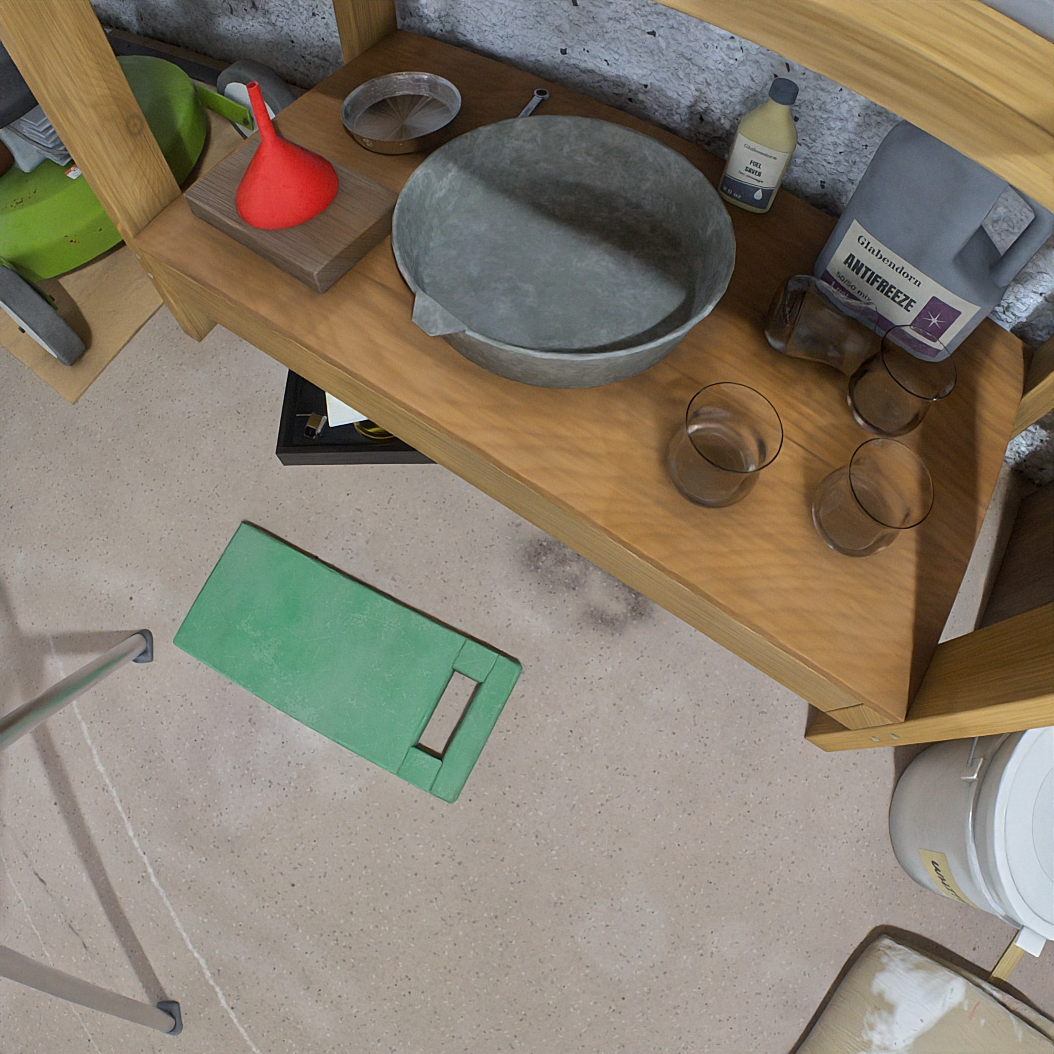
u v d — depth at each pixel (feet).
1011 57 0.409
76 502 2.816
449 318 1.907
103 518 2.796
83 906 2.251
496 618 2.719
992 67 0.426
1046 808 1.766
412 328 2.224
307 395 3.010
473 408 2.131
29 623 2.622
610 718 2.605
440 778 2.433
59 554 2.732
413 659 2.573
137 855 2.340
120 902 2.271
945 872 2.048
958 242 1.765
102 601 2.673
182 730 2.518
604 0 2.298
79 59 1.680
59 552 2.735
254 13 3.362
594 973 2.281
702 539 2.016
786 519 2.046
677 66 2.412
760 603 1.957
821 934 2.333
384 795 2.480
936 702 1.733
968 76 0.446
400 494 2.875
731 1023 2.216
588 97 2.671
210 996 2.176
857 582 1.987
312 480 2.884
